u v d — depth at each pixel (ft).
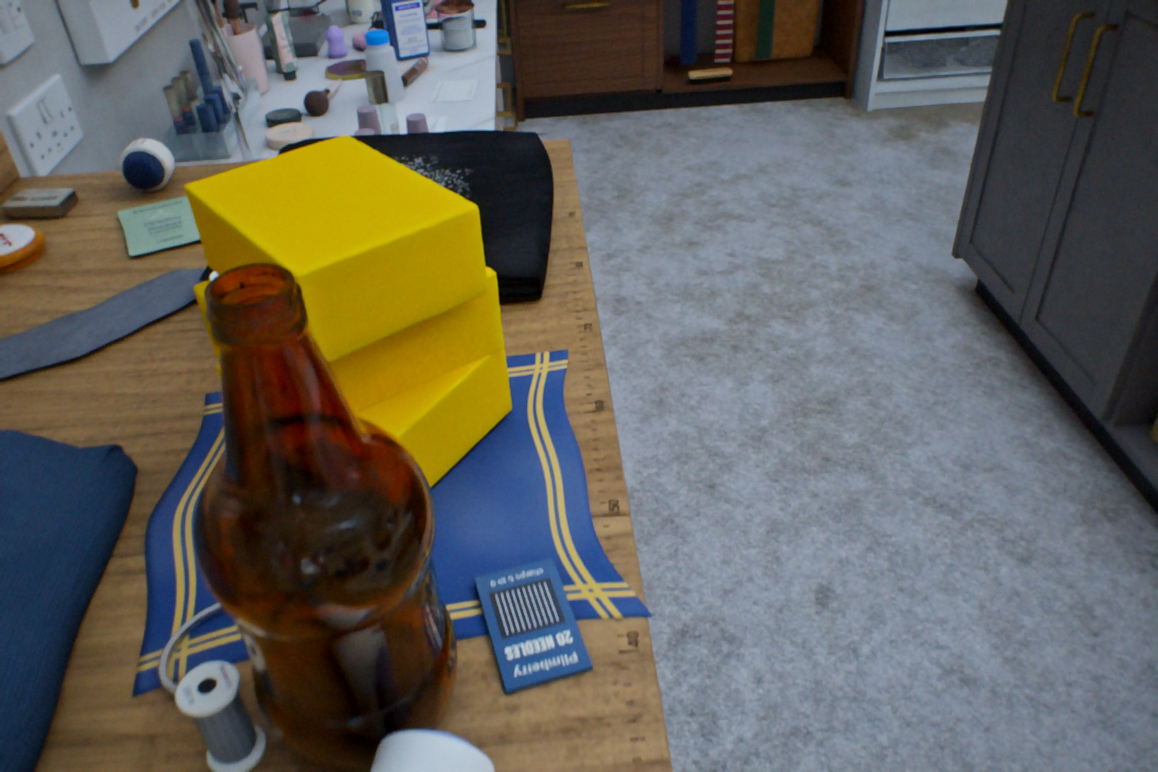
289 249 1.552
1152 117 5.237
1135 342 5.573
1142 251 5.415
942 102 11.516
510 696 1.481
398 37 5.633
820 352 7.351
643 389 7.066
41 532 1.676
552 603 1.610
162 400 2.177
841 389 6.951
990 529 5.735
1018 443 6.367
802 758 4.565
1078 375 6.143
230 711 1.333
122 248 2.824
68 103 3.881
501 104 7.441
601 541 1.745
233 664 1.557
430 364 1.834
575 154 10.809
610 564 1.695
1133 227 5.480
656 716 1.440
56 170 3.799
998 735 4.615
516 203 2.694
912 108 11.482
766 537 5.769
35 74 3.694
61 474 1.822
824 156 10.428
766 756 4.582
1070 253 6.153
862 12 11.372
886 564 5.546
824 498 6.023
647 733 1.417
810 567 5.555
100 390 2.222
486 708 1.465
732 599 5.387
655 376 7.195
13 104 3.520
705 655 5.081
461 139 3.115
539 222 2.603
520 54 11.226
